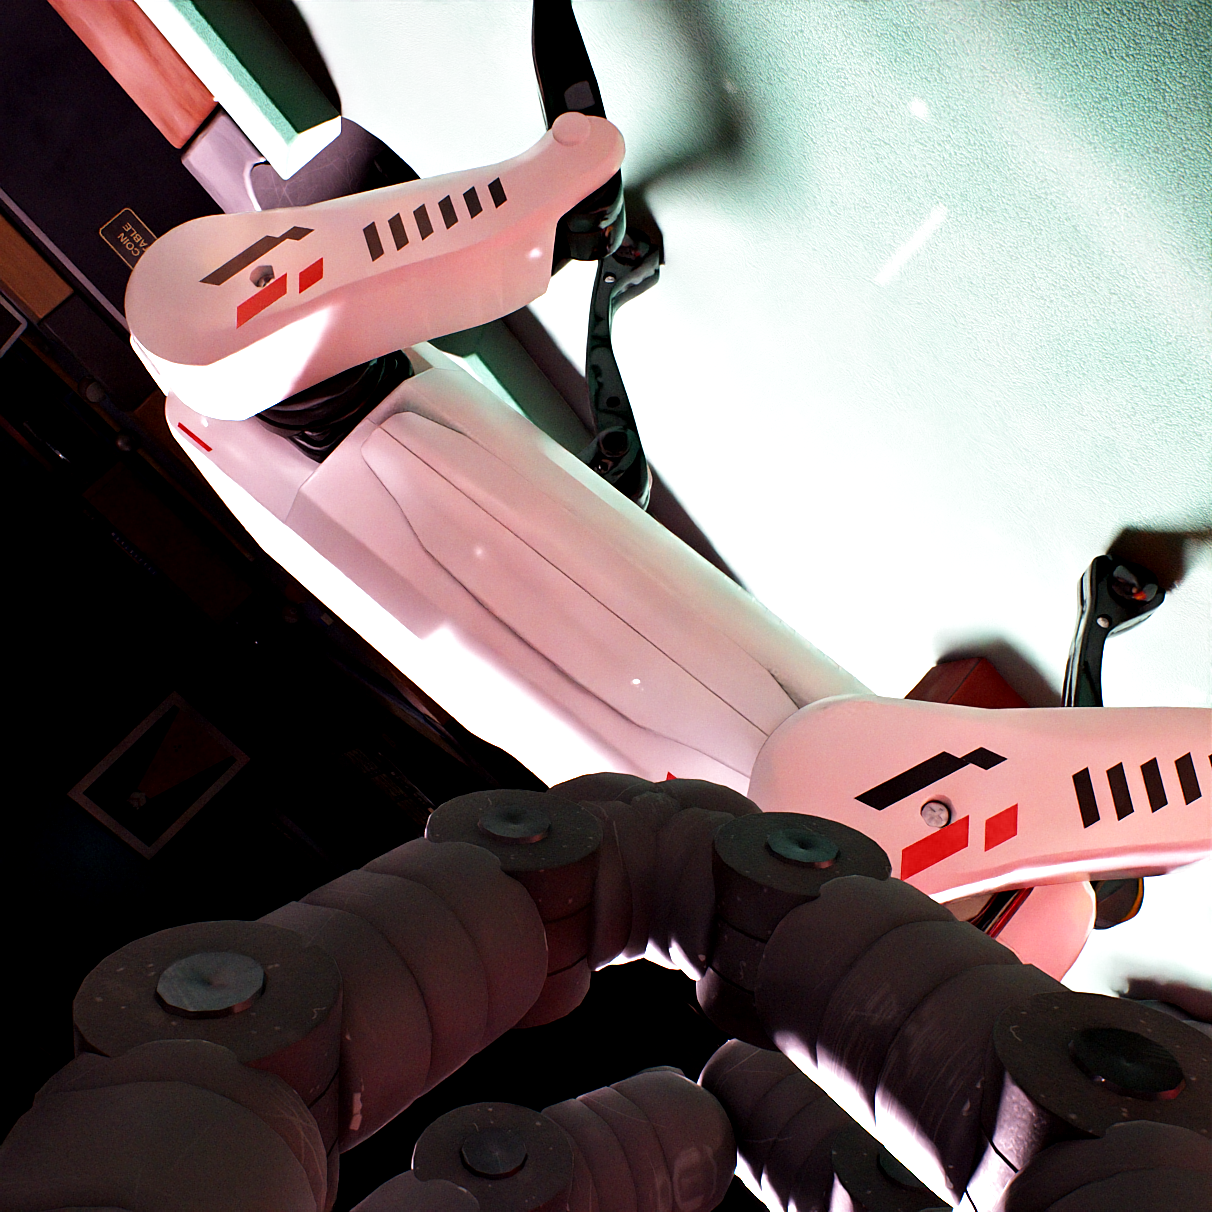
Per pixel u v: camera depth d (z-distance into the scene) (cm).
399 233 29.1
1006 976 9.1
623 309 55.1
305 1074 7.9
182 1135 6.8
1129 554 41.8
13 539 615.9
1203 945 63.2
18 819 636.6
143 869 669.6
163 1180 6.5
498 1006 9.8
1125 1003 8.9
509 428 31.6
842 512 54.9
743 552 67.2
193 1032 7.8
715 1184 12.9
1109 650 47.5
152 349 28.8
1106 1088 7.9
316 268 28.9
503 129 50.4
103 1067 7.4
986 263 35.9
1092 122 29.5
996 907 25.5
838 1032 9.4
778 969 10.0
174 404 33.5
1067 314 35.1
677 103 40.7
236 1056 7.6
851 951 9.7
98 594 638.1
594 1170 12.3
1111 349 34.9
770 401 51.8
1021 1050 8.3
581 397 66.9
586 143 29.6
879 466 49.4
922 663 61.3
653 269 48.5
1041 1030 8.5
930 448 45.6
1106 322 34.2
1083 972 81.2
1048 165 31.5
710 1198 12.9
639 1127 12.7
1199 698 45.5
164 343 28.7
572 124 29.6
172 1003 8.0
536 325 63.7
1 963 623.7
